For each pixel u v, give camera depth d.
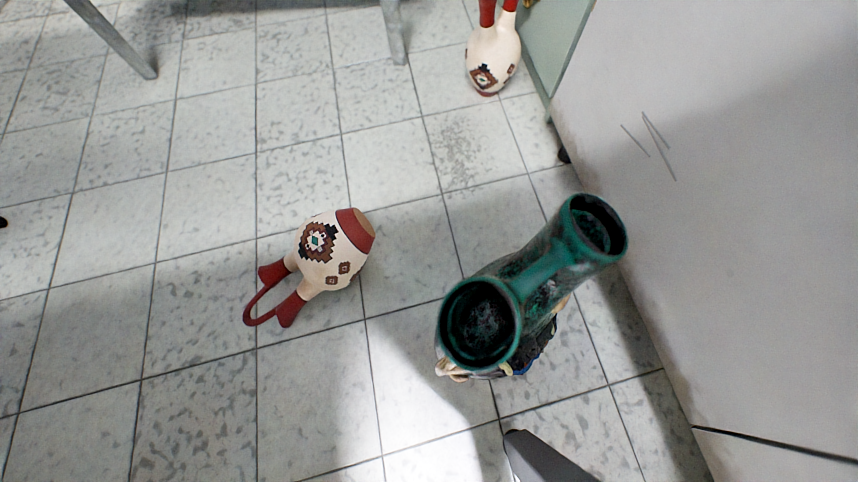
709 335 0.327
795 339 0.250
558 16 0.510
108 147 0.646
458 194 0.597
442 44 0.749
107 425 0.460
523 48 0.712
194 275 0.543
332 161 0.628
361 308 0.520
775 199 0.244
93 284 0.539
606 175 0.439
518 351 0.333
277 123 0.665
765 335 0.272
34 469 0.440
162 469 0.439
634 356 0.489
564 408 0.463
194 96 0.697
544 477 0.266
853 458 0.236
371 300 0.524
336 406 0.466
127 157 0.636
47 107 0.687
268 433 0.454
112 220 0.584
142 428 0.458
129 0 0.820
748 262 0.274
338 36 0.762
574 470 0.262
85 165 0.630
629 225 0.413
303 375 0.482
